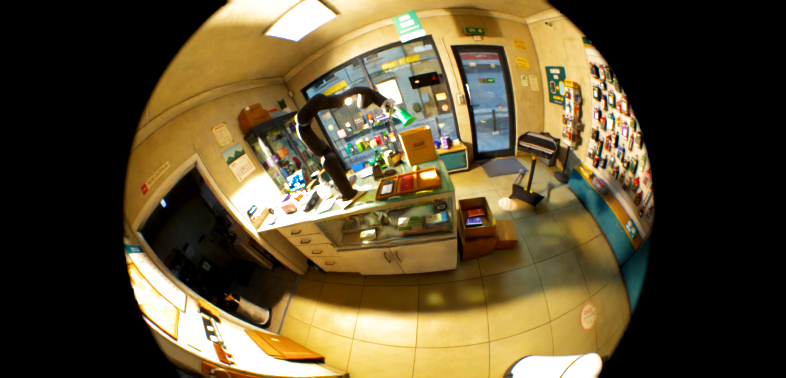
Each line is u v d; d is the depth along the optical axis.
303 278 1.841
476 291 1.056
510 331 0.670
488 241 1.095
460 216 1.312
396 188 0.842
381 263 1.261
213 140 0.748
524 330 0.607
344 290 1.524
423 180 0.831
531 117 1.530
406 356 0.848
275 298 1.686
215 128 0.733
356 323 1.195
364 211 0.870
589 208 0.730
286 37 0.579
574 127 0.694
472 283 1.123
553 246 0.912
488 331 0.765
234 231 1.667
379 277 1.521
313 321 1.301
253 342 0.599
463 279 1.187
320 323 1.268
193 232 1.715
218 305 1.869
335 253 1.292
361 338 1.065
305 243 1.186
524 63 0.882
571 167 1.145
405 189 0.808
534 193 1.327
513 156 2.189
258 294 1.840
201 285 1.470
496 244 1.181
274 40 0.527
